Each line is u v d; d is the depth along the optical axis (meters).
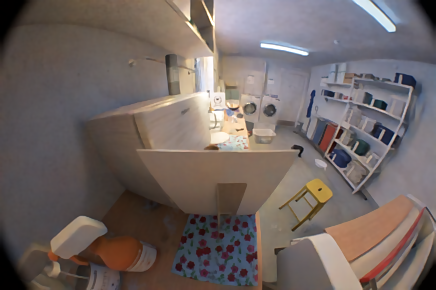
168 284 0.119
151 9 0.149
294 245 0.215
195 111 0.356
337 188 1.143
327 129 1.791
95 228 0.066
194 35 0.388
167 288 0.109
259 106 2.924
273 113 2.936
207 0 0.464
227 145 0.686
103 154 0.227
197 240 0.237
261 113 3.025
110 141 0.183
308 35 0.911
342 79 1.258
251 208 0.268
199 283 0.134
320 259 0.107
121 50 0.245
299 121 3.292
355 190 0.910
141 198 0.341
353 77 0.952
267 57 2.521
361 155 0.995
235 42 1.735
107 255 0.065
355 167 1.039
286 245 0.694
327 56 1.301
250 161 0.140
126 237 0.119
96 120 0.156
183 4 0.187
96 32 0.114
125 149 0.184
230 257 0.197
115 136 0.169
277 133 3.067
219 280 0.143
